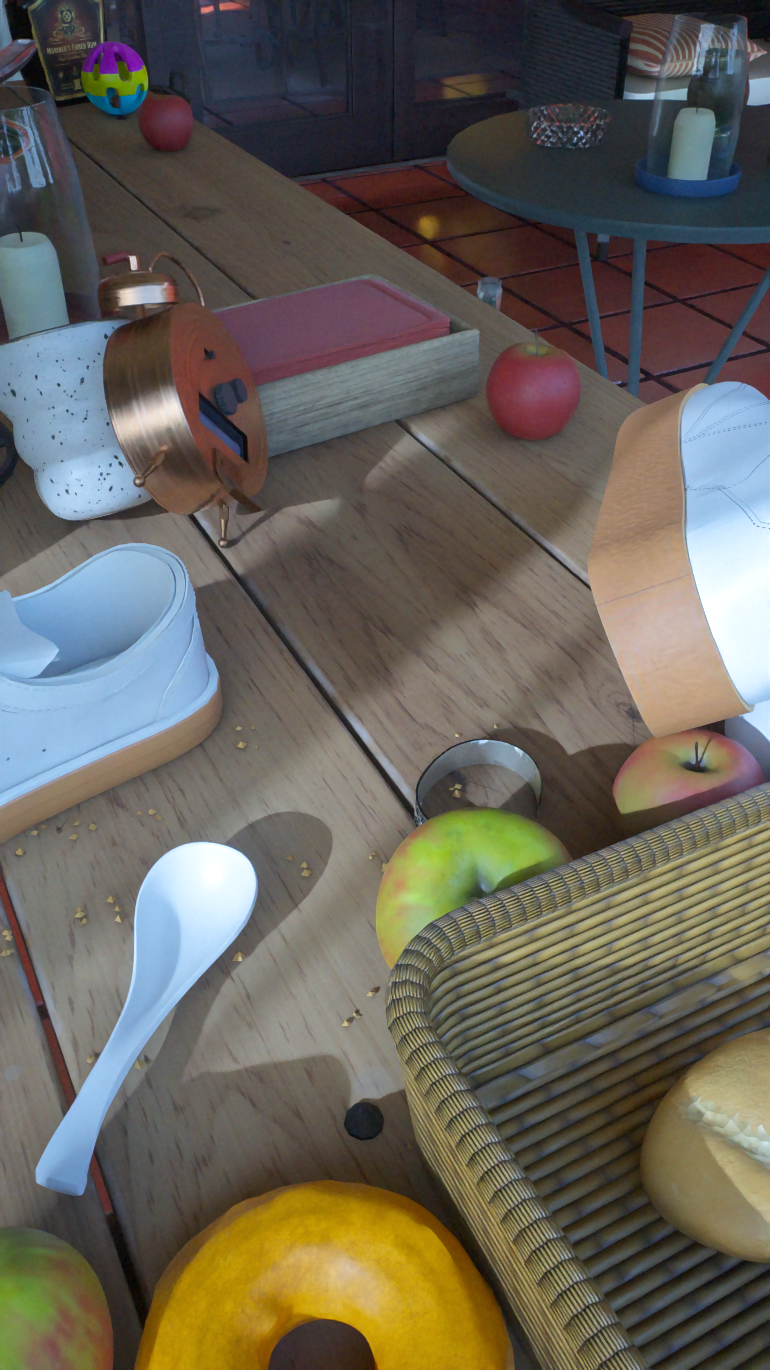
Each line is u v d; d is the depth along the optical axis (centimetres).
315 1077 40.5
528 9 324.2
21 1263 29.6
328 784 52.1
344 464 75.7
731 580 40.5
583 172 145.4
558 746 54.0
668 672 41.7
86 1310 29.6
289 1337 33.9
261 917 46.1
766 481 43.2
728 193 138.1
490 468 75.1
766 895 41.9
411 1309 31.1
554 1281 26.8
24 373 63.0
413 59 391.3
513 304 303.1
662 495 46.3
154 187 124.8
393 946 39.8
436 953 34.2
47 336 62.5
